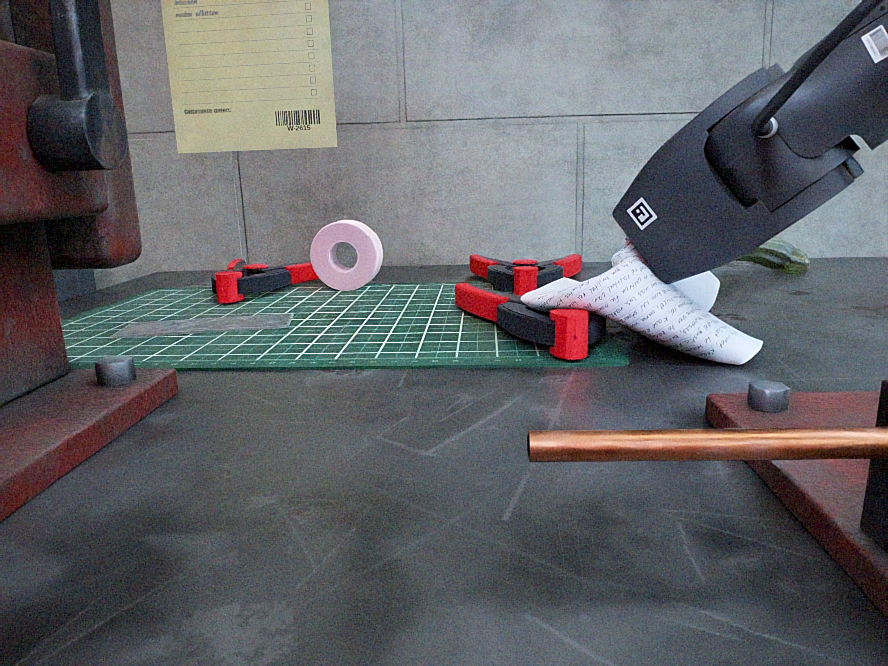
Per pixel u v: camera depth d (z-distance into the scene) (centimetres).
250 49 77.3
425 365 37.8
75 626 16.4
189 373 38.3
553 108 77.1
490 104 77.4
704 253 37.8
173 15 76.9
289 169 80.7
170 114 79.9
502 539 19.9
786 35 73.6
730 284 61.9
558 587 17.5
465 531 20.4
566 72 76.1
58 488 24.0
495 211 80.5
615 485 23.1
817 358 37.4
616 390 33.1
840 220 78.3
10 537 20.7
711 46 74.4
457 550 19.4
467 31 75.6
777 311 49.9
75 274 79.9
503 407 31.2
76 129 24.1
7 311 29.0
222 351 42.2
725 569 18.0
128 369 31.8
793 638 15.2
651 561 18.5
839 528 17.8
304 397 33.5
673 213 38.2
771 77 35.2
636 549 19.1
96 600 17.4
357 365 38.2
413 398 32.9
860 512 18.4
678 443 15.5
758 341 40.7
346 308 54.9
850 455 15.3
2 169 23.1
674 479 23.4
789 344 40.5
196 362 39.8
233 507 22.3
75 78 24.2
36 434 25.5
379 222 81.7
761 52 74.2
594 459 15.8
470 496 22.7
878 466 16.7
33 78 24.7
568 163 78.6
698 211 37.1
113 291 69.0
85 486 24.2
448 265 80.5
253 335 46.3
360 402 32.5
